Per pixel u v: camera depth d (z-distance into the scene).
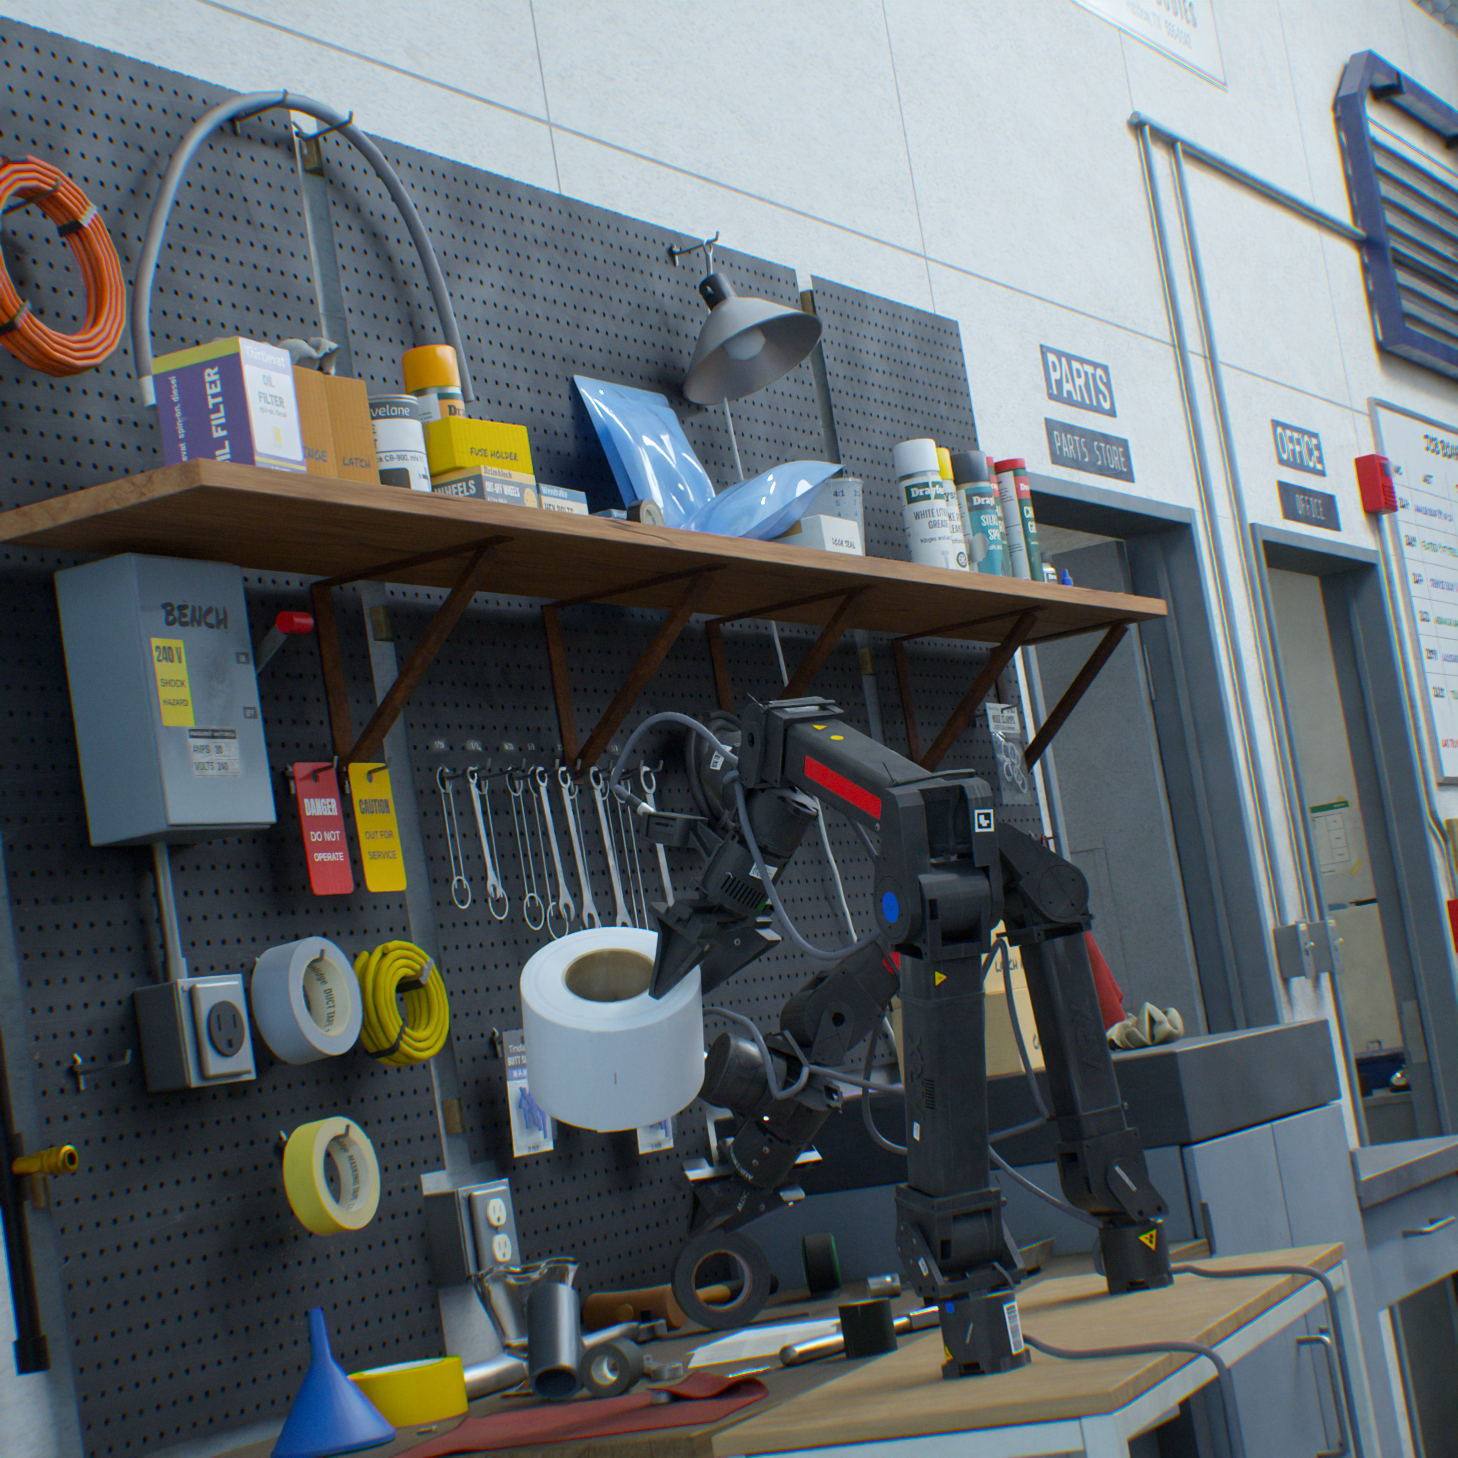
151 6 3.476
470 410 3.864
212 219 3.459
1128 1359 2.384
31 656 3.053
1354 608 7.380
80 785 3.080
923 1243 2.460
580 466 4.080
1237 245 6.910
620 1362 3.011
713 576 3.921
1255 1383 3.791
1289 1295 2.825
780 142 4.883
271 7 3.688
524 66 4.203
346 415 3.249
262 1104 3.239
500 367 3.948
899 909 2.436
